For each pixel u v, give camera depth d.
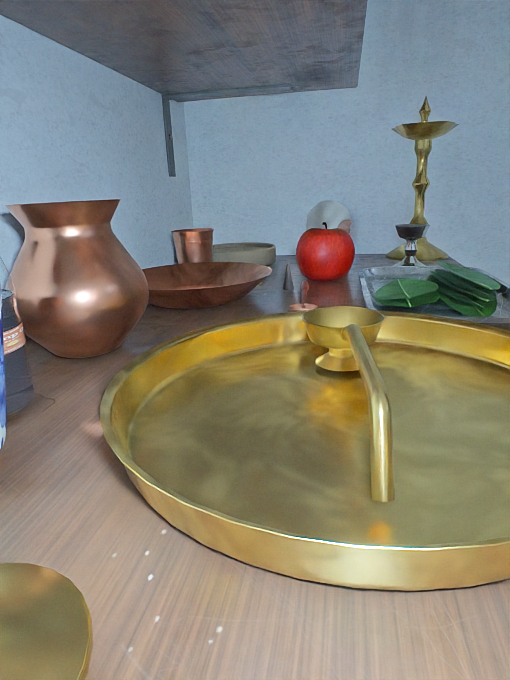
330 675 0.108
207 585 0.136
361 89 0.744
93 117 0.516
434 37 0.703
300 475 0.185
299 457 0.198
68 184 0.473
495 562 0.123
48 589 0.130
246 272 0.547
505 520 0.155
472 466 0.185
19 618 0.118
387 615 0.123
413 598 0.128
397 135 0.756
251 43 0.474
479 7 0.680
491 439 0.204
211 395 0.262
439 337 0.312
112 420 0.195
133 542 0.154
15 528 0.163
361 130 0.764
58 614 0.122
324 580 0.130
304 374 0.286
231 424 0.228
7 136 0.384
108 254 0.315
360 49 0.511
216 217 0.855
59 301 0.294
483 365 0.286
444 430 0.214
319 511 0.164
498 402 0.238
